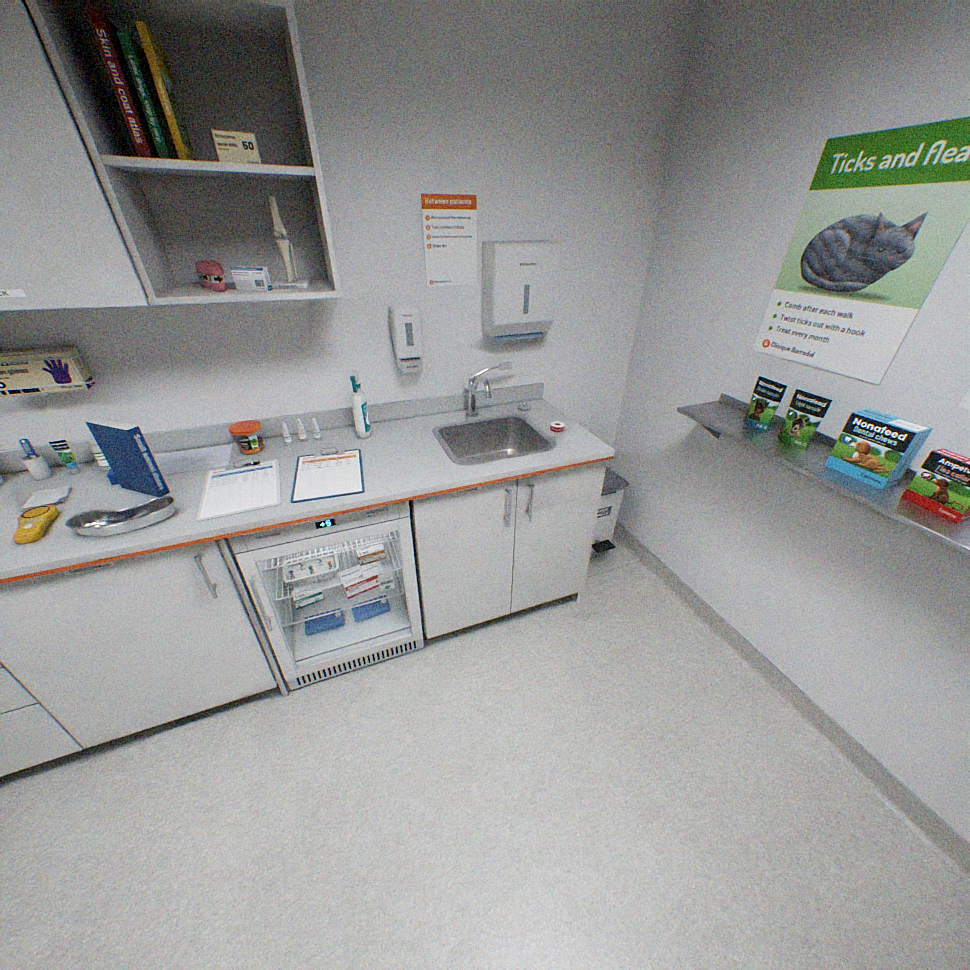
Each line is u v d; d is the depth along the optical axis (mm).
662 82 1634
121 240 1081
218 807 1438
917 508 1117
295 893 1261
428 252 1623
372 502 1382
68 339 1384
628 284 2002
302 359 1654
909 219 1137
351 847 1348
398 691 1775
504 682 1811
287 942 1181
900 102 1120
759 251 1506
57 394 1444
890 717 1411
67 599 1218
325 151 1378
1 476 1436
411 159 1467
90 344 1409
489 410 1997
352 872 1298
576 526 1852
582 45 1487
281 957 1159
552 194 1685
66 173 995
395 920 1214
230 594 1398
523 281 1683
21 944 1190
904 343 1193
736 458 1743
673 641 1991
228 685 1588
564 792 1473
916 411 1196
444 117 1444
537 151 1593
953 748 1276
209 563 1317
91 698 1406
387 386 1828
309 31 1240
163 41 1150
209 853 1339
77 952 1175
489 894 1258
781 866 1321
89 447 1537
